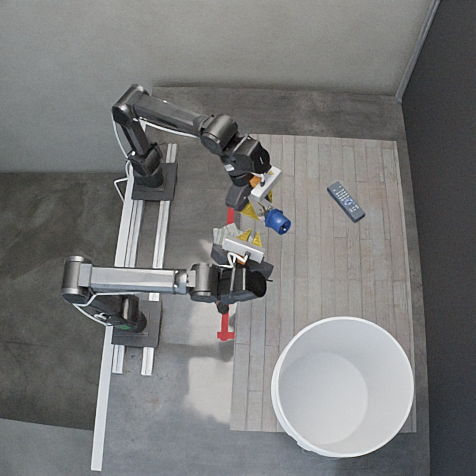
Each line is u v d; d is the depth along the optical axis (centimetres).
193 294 99.5
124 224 155.7
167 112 111.1
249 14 146.6
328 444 126.4
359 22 146.4
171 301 145.4
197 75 175.0
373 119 169.5
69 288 98.1
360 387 133.6
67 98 188.7
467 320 110.5
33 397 202.0
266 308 143.9
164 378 136.6
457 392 112.4
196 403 133.7
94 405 200.8
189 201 158.1
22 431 196.4
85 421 198.1
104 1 142.2
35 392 202.9
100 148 223.5
